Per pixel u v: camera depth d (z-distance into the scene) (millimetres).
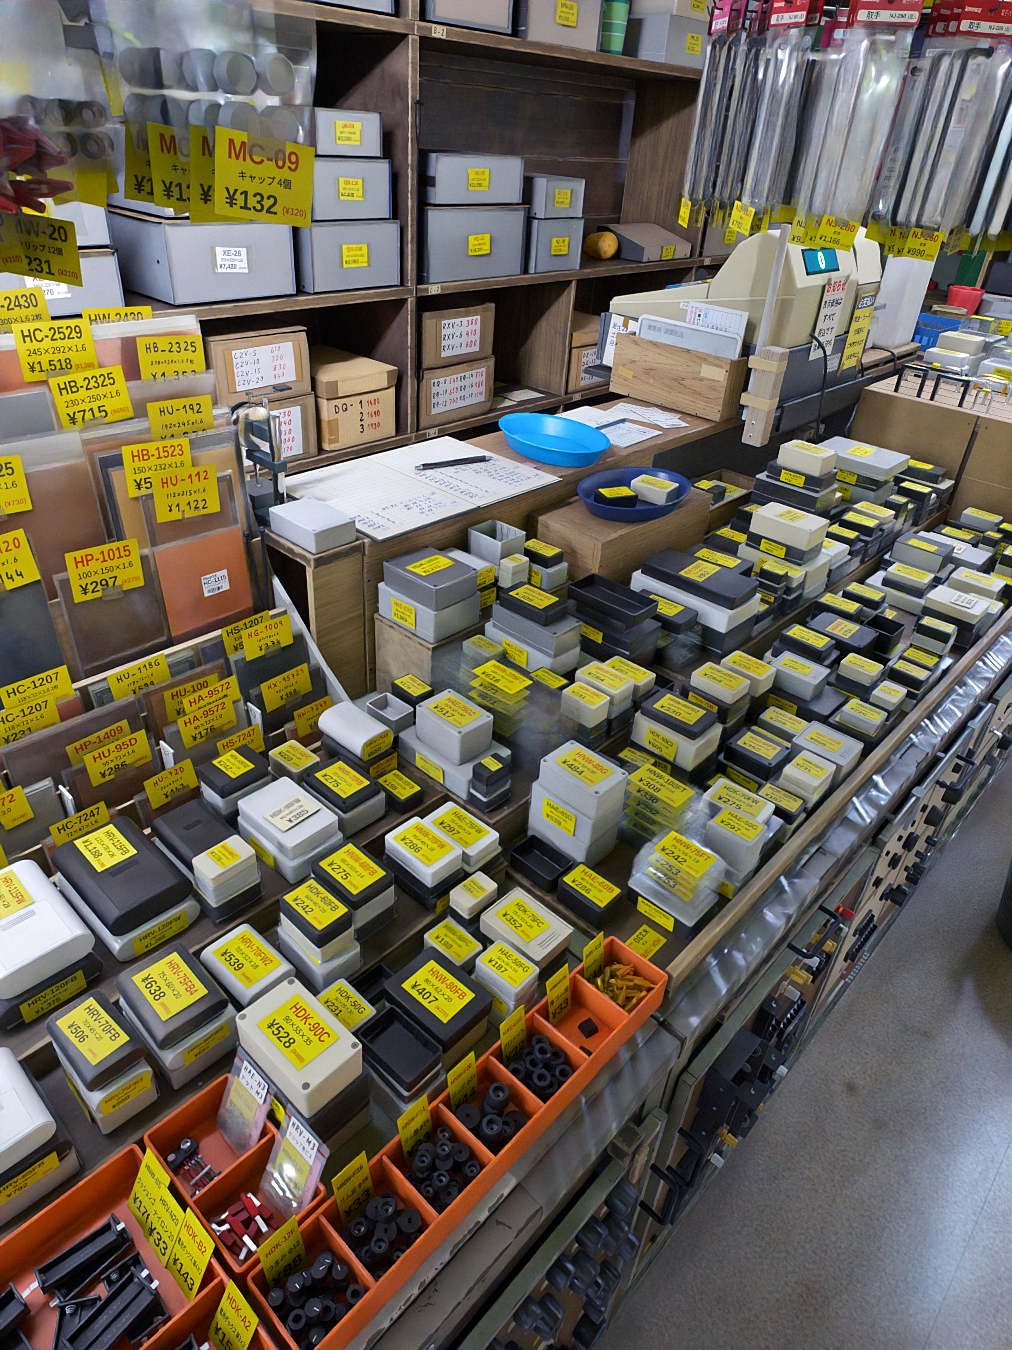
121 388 930
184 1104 664
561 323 2338
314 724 1062
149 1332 562
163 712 981
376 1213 622
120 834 802
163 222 1452
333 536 1050
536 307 2376
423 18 1668
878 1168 1441
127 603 960
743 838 879
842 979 1501
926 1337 1240
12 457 840
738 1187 1400
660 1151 914
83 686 933
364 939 814
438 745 963
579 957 854
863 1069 1593
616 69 2171
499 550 1176
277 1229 627
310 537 1032
